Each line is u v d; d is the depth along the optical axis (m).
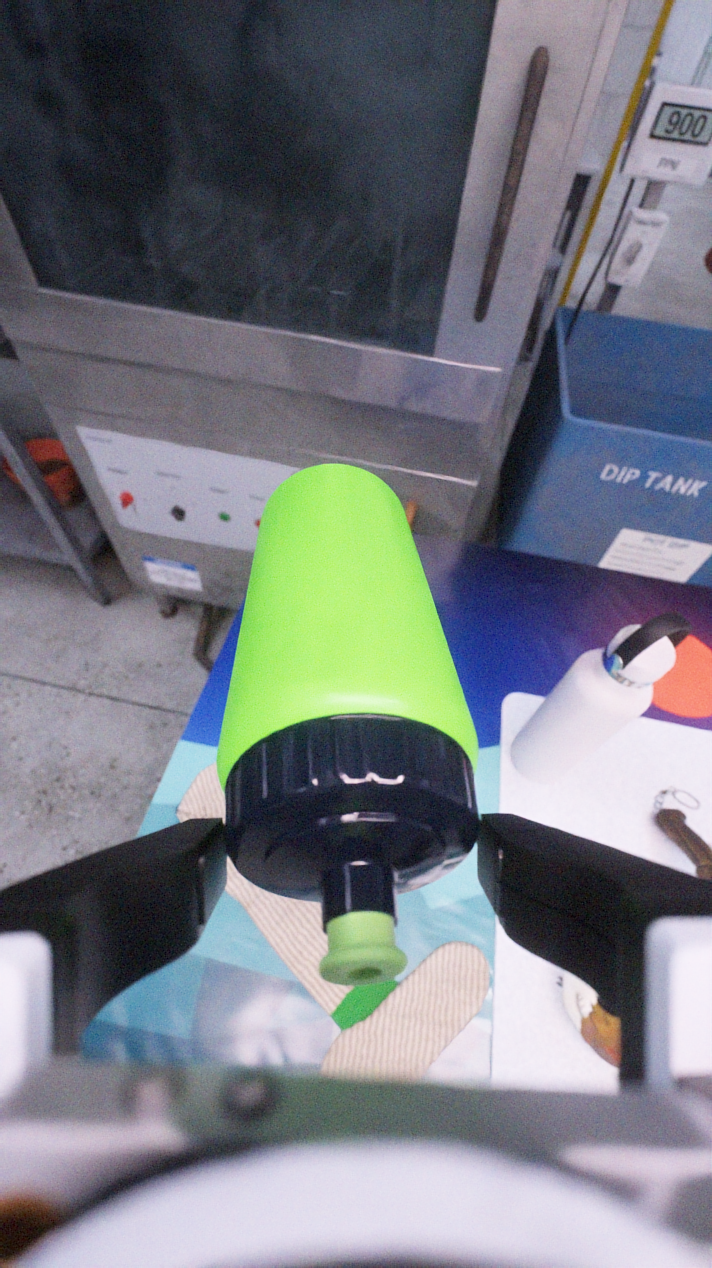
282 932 0.474
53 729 1.352
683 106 0.848
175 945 0.096
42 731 1.347
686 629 0.382
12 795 1.243
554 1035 0.444
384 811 0.100
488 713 0.636
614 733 0.461
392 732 0.104
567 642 0.714
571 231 2.295
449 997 0.454
